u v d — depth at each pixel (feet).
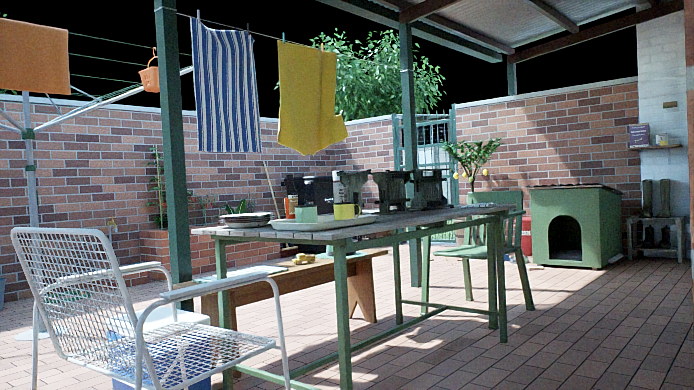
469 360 8.114
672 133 16.289
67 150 15.980
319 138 11.425
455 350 8.621
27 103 10.877
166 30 8.209
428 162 22.382
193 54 8.715
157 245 16.940
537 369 7.595
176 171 8.298
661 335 8.857
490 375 7.456
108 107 16.943
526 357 8.119
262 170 22.054
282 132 10.407
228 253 18.839
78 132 16.243
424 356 8.403
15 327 11.715
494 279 9.733
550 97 18.698
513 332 9.451
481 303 11.753
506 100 19.737
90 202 16.487
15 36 8.284
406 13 13.665
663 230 16.247
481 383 7.183
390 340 9.345
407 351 8.693
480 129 20.559
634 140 16.690
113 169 17.081
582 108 18.003
